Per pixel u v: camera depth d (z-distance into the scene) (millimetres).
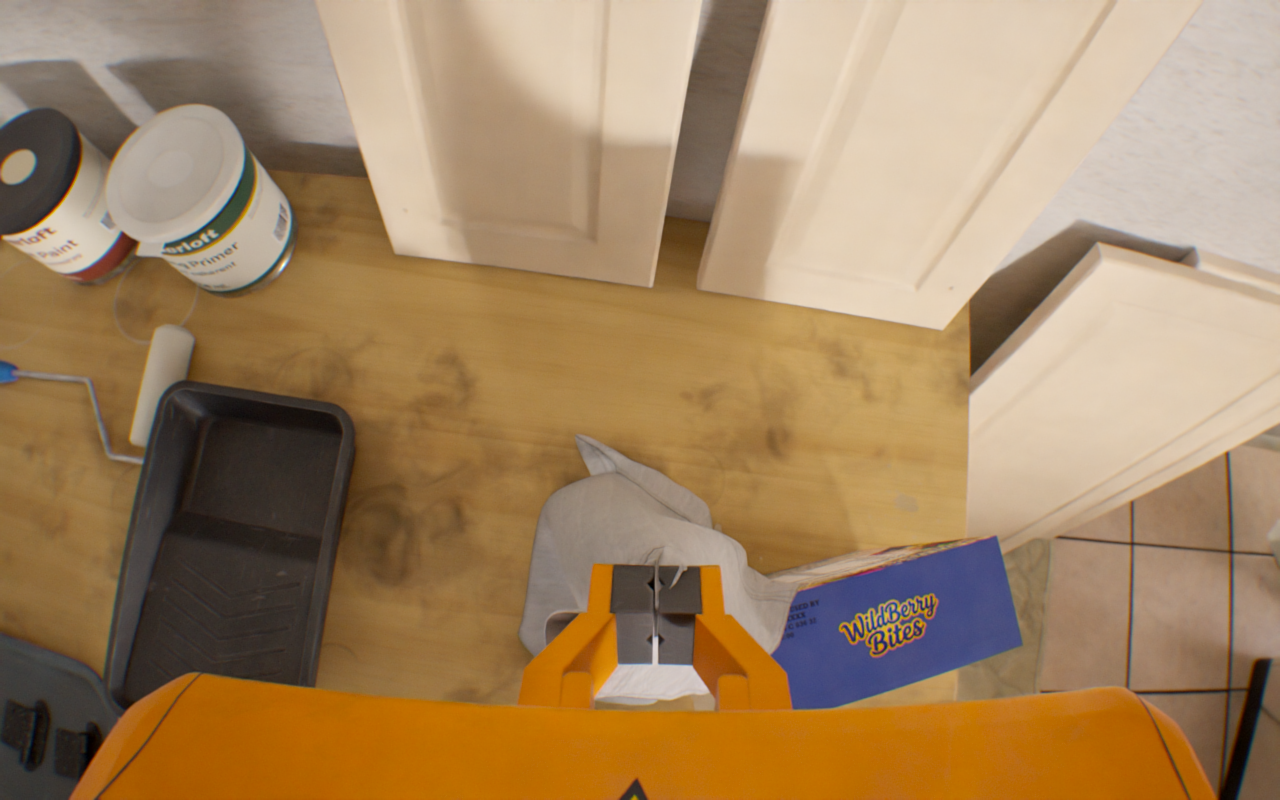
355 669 484
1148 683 1239
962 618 328
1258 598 1300
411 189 486
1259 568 1318
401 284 561
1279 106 362
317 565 480
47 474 497
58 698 450
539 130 427
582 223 508
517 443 536
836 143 414
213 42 459
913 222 465
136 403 519
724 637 138
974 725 108
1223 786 1181
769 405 557
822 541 533
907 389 569
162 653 441
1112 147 452
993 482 972
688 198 629
